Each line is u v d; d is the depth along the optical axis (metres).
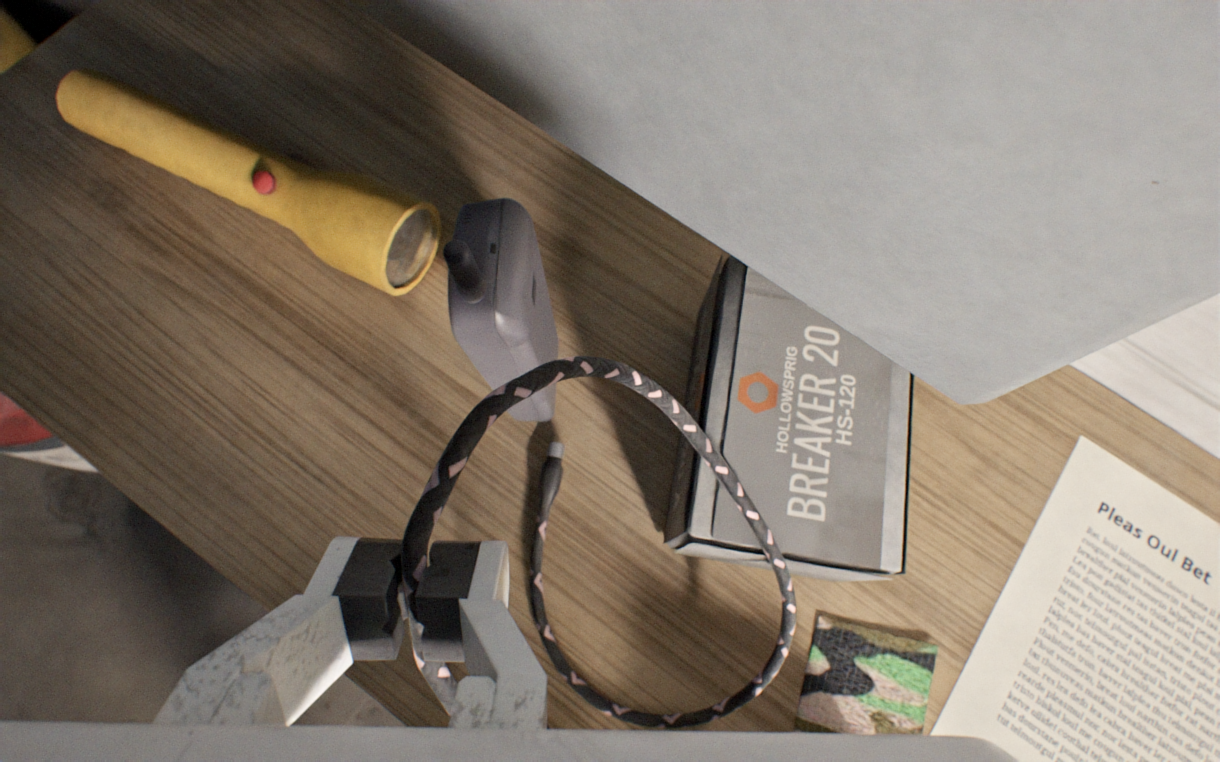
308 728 0.090
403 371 0.297
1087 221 0.110
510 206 0.192
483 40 0.175
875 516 0.229
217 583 1.103
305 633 0.115
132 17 0.344
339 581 0.122
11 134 0.320
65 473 1.140
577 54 0.156
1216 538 0.296
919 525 0.290
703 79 0.138
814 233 0.156
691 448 0.242
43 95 0.327
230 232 0.312
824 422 0.238
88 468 0.860
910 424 0.243
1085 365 0.315
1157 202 0.101
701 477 0.230
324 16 0.351
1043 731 0.269
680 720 0.254
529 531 0.280
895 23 0.103
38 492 1.128
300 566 0.271
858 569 0.227
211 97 0.332
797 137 0.135
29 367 0.288
